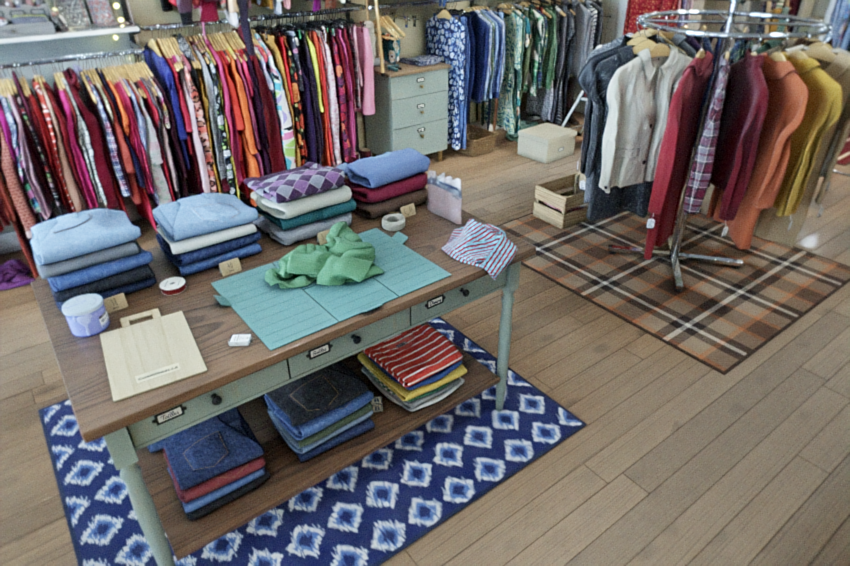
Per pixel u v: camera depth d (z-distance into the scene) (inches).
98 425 50.11
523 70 193.13
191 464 66.47
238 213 72.04
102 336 60.69
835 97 93.04
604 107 114.08
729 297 120.75
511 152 199.93
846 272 129.03
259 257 75.51
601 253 137.39
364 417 77.94
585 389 97.47
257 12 152.97
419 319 72.04
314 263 68.98
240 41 139.24
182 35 134.27
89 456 85.60
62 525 75.93
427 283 69.37
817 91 95.72
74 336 61.13
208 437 69.64
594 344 107.88
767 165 100.33
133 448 54.44
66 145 120.72
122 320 63.15
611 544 72.99
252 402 84.06
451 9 177.22
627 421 91.08
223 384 55.95
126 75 128.47
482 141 194.59
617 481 81.27
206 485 66.06
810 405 93.80
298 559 71.36
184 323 62.58
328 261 68.57
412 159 85.76
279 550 72.42
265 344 59.56
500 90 198.98
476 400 95.08
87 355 58.38
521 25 182.87
